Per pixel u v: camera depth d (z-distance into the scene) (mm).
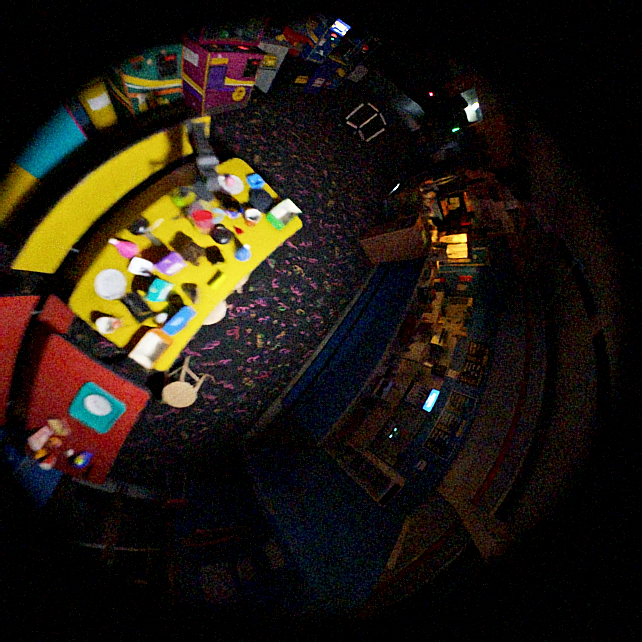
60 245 301
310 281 2017
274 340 1893
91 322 459
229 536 980
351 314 2329
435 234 2184
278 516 832
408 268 2102
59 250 310
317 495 1351
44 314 356
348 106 1683
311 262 1973
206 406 1547
